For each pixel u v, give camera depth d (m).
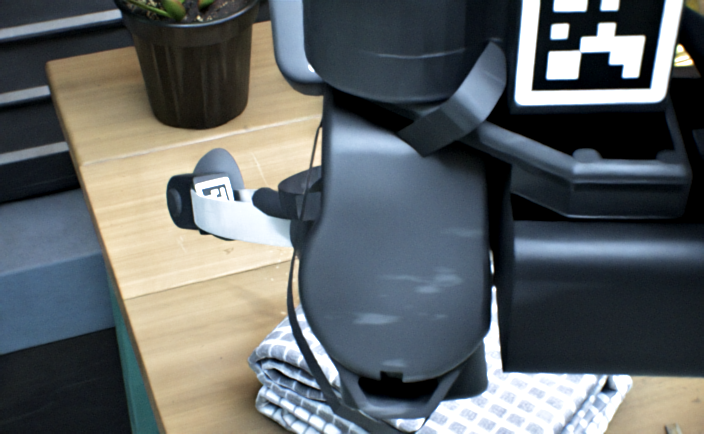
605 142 0.258
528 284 0.255
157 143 0.980
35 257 1.234
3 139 1.261
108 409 1.367
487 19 0.262
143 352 0.809
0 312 1.242
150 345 0.813
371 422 0.302
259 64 1.065
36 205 1.295
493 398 0.693
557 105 0.262
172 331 0.823
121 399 1.364
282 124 1.002
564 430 0.696
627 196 0.255
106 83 1.044
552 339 0.264
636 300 0.256
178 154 0.969
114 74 1.054
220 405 0.774
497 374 0.705
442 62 0.262
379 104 0.277
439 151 0.281
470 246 0.283
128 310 0.838
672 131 0.261
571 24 0.250
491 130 0.262
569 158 0.254
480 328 0.285
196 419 0.765
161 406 0.774
